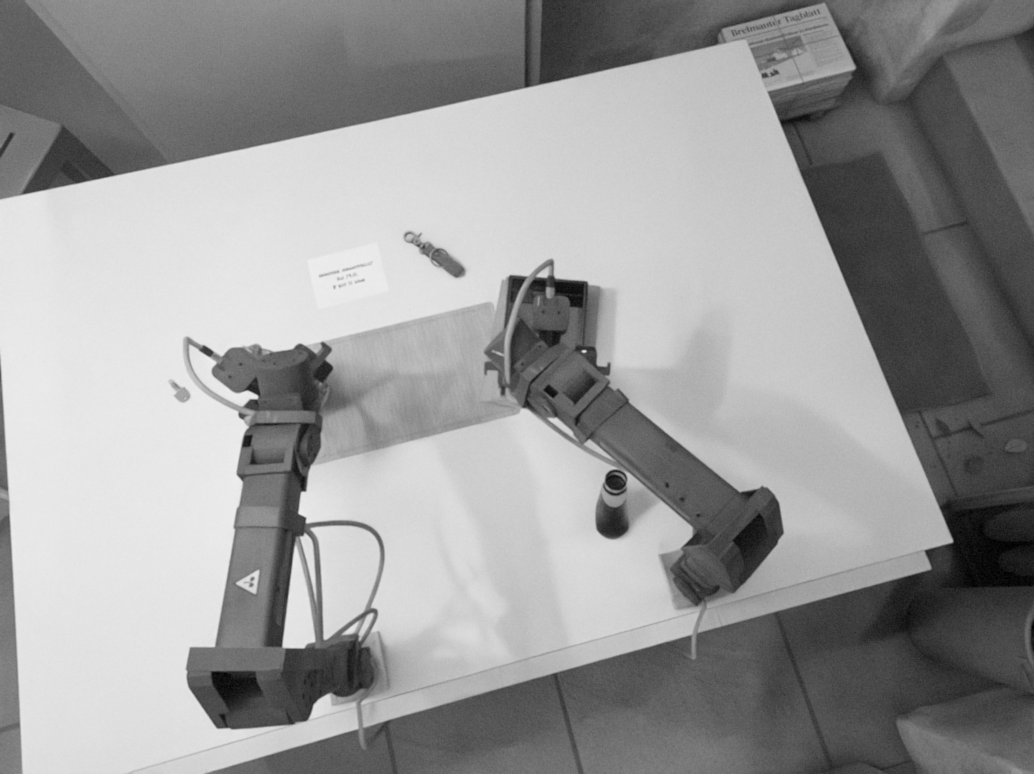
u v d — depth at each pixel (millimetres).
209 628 1069
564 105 1320
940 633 1594
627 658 1719
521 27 1383
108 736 1029
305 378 796
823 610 1751
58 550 1099
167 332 1196
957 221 2041
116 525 1110
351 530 1108
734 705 1692
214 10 1279
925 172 2084
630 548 1101
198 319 1203
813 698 1697
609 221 1255
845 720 1685
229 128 1602
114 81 1430
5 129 1618
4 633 1734
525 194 1269
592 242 1244
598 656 1061
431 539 1104
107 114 2131
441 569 1092
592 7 1774
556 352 779
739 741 1671
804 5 1996
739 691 1700
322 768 1654
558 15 1767
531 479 1130
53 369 1178
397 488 1126
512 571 1092
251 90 1488
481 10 1332
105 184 1272
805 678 1709
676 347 1191
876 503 1121
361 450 1140
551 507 1118
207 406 1162
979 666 1486
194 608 1076
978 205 1986
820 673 1712
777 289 1220
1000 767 1331
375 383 1171
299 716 666
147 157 2092
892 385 1898
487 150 1294
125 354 1186
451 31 1376
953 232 2032
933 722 1603
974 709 1613
